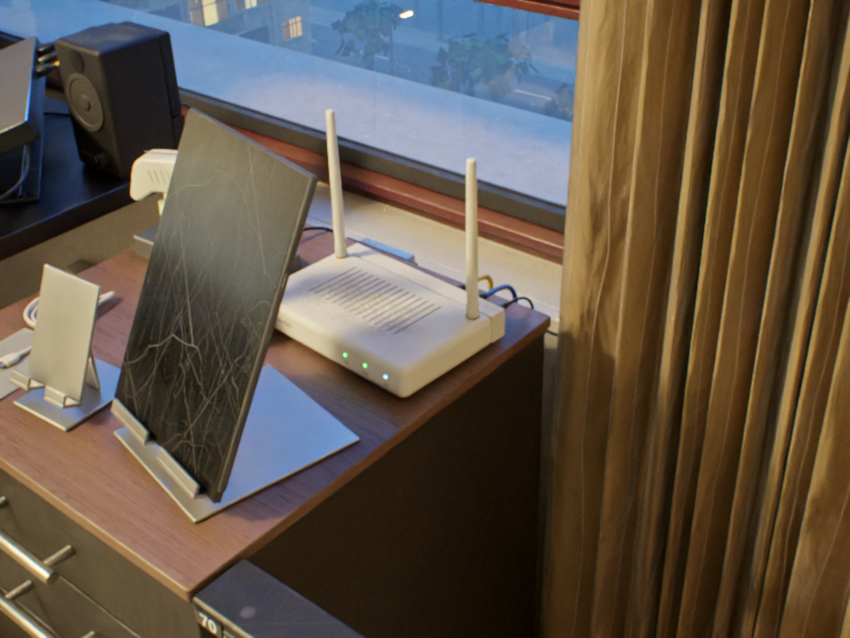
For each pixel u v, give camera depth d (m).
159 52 1.199
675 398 1.035
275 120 1.498
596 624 1.198
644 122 0.891
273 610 0.724
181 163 0.830
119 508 0.810
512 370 1.011
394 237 1.339
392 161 1.369
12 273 2.066
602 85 0.927
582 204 0.993
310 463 0.843
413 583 0.994
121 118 1.187
